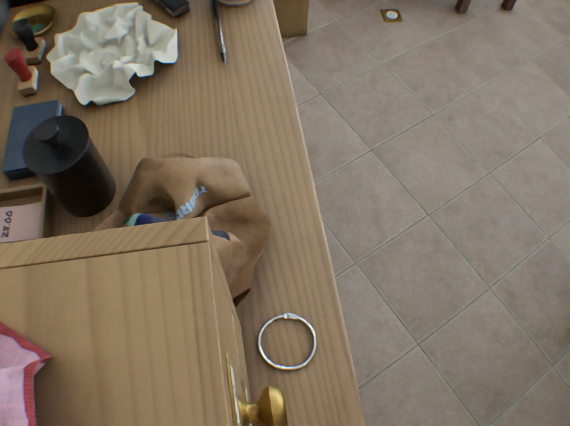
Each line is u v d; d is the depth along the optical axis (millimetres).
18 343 187
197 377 185
